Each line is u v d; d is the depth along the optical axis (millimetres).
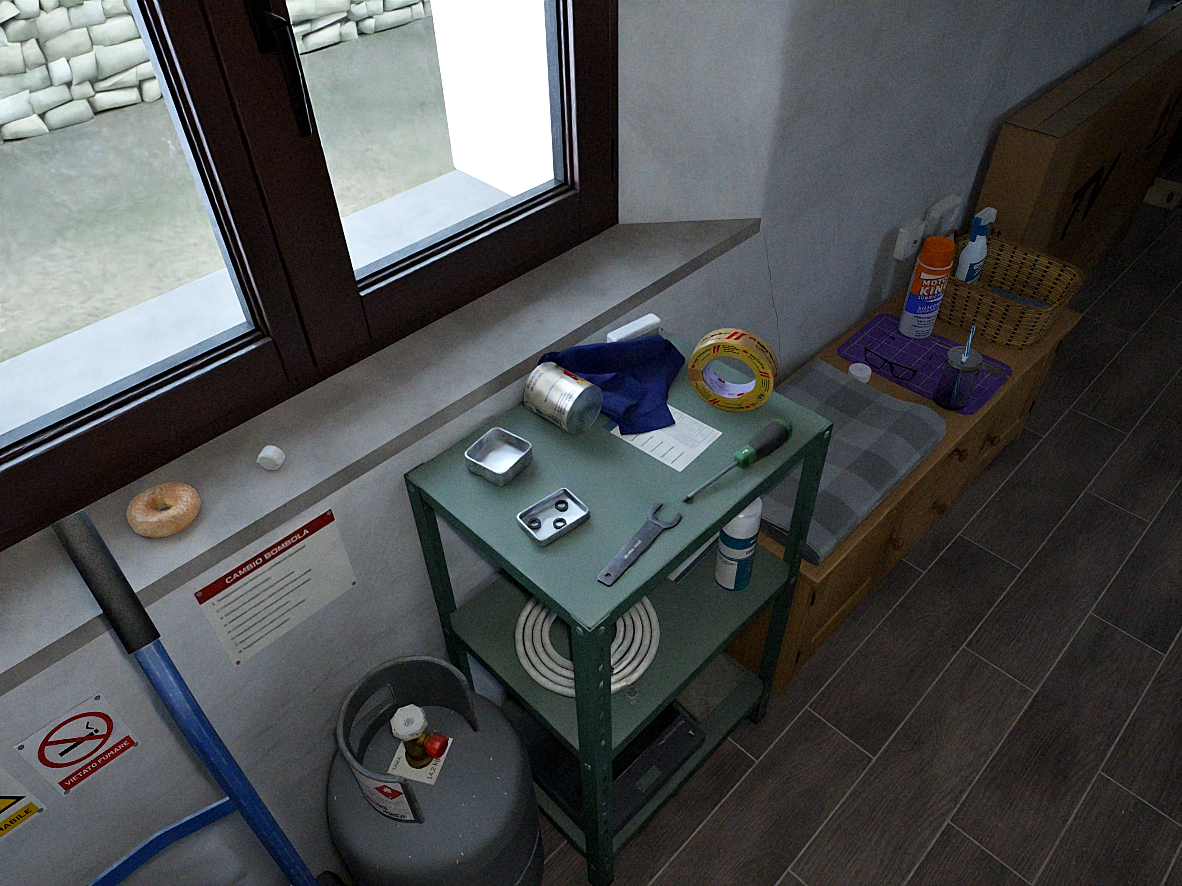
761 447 1198
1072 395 2637
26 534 1052
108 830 1147
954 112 2007
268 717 1272
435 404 1226
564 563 1085
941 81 1870
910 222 2131
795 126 1525
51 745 1006
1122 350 2796
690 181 1547
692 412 1293
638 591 1060
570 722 1312
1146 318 2923
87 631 968
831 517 1641
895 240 2129
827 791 1748
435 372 1280
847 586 1850
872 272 2117
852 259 1986
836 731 1843
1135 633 2008
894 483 1726
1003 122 2181
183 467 1141
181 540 1048
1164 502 2309
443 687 1278
